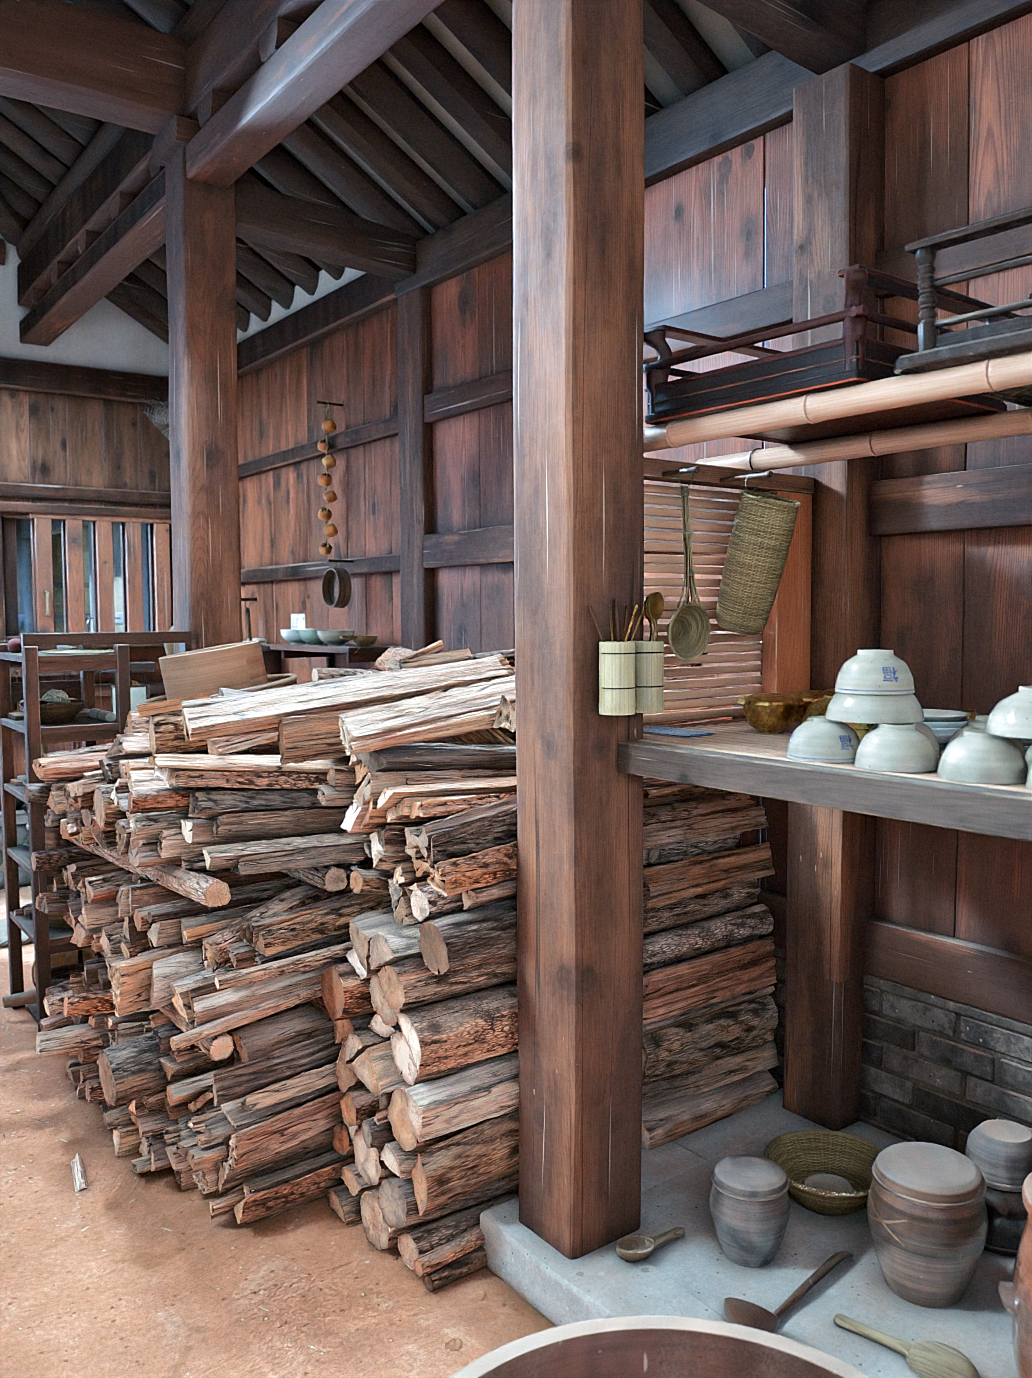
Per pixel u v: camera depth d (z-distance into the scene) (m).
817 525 2.547
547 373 2.002
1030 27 2.194
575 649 1.989
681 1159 2.459
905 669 1.728
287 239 3.814
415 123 3.625
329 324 4.736
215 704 2.411
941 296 1.854
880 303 2.514
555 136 1.954
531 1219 2.169
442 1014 2.172
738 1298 1.821
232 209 3.626
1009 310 1.541
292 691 2.505
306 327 4.922
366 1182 2.383
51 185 5.151
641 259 2.034
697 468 2.161
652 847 2.524
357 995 2.364
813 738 1.765
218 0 3.250
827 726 1.772
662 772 1.962
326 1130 2.515
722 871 2.679
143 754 2.843
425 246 4.041
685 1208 2.254
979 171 2.306
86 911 2.910
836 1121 2.584
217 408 3.634
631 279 2.021
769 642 2.516
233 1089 2.326
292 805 2.503
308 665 5.204
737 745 1.992
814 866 2.598
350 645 4.589
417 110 3.610
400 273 4.113
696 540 2.385
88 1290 2.154
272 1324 2.054
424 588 4.176
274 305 5.277
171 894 2.617
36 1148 2.744
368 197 4.130
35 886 3.348
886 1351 1.795
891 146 2.480
